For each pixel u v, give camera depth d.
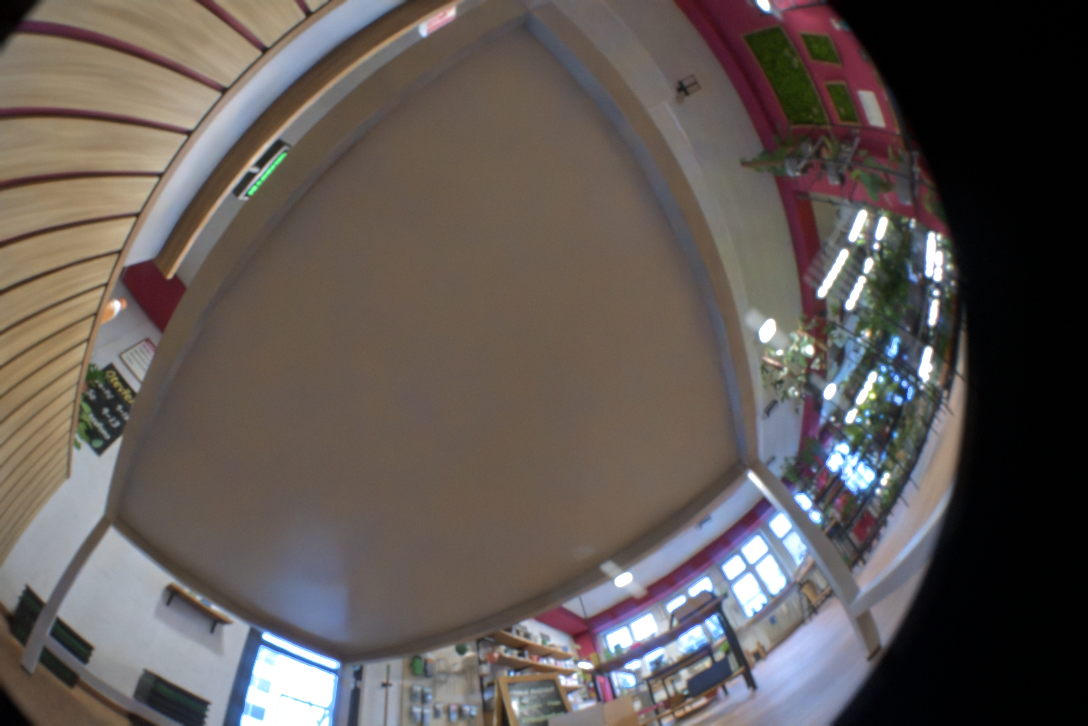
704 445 0.654
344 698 0.952
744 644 2.464
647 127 0.345
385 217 0.457
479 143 0.412
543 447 0.628
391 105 0.369
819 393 1.651
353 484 0.662
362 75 1.811
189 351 0.536
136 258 0.582
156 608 1.097
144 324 2.194
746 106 1.567
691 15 1.170
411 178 0.434
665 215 0.444
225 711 0.922
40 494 0.567
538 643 3.551
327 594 0.873
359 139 0.407
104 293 0.513
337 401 0.580
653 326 0.527
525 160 0.422
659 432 0.626
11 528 0.351
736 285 2.433
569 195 0.441
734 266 2.354
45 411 0.470
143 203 0.439
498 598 0.884
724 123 1.751
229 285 0.484
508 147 0.414
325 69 0.518
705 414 0.613
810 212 1.764
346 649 1.117
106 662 0.574
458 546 0.753
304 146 0.367
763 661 1.476
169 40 0.180
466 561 0.783
